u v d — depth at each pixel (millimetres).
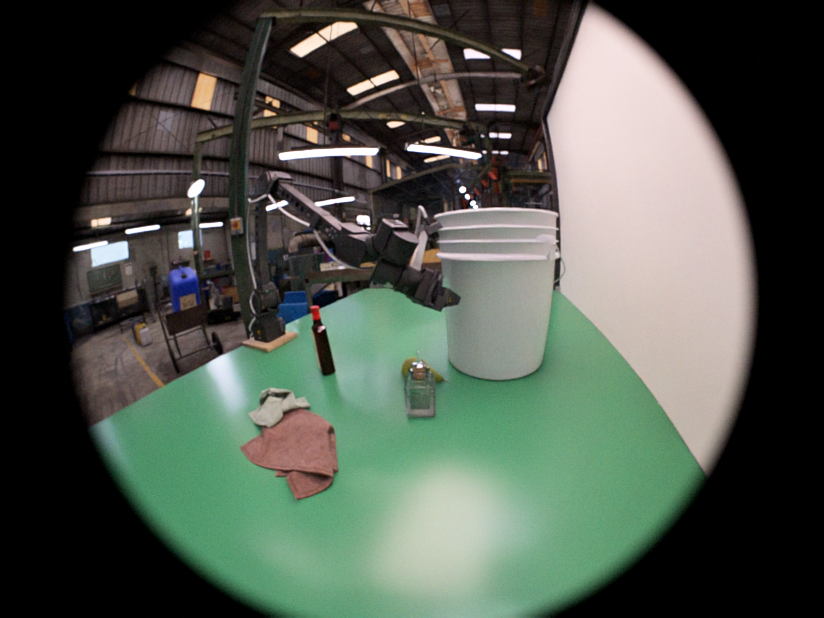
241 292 2025
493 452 328
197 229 3575
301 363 670
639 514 127
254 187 620
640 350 422
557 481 242
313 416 412
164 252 6089
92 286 3116
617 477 202
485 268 473
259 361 677
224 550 127
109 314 3802
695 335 220
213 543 129
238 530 165
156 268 5475
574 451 285
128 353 2174
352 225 527
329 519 221
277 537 175
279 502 234
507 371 518
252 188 628
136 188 2957
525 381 509
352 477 298
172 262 6429
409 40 6640
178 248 6714
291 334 862
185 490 191
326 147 2457
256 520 192
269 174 581
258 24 1222
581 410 373
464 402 468
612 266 605
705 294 197
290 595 99
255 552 142
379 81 8715
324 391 531
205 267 8105
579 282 941
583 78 454
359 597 114
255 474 275
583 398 405
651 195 336
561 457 283
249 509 207
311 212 539
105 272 3605
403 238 424
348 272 1973
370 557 169
